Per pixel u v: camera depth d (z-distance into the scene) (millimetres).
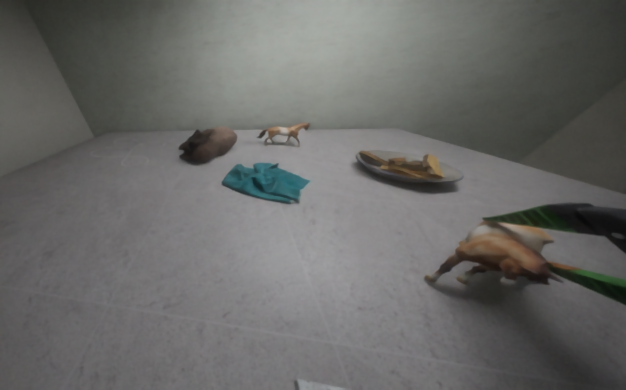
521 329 218
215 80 1048
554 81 808
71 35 1028
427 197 451
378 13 769
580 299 242
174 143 963
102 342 226
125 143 1005
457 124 979
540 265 177
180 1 855
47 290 289
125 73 1111
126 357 213
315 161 673
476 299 248
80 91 1241
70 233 400
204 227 396
